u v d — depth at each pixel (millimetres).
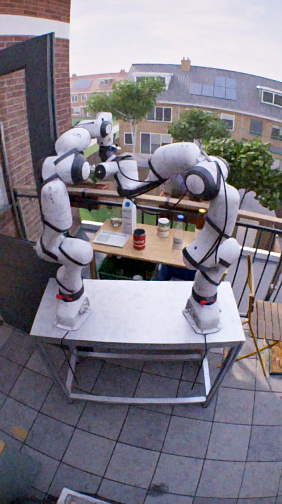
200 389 1780
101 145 1315
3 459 851
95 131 1171
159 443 1451
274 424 1468
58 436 1450
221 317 1242
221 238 872
